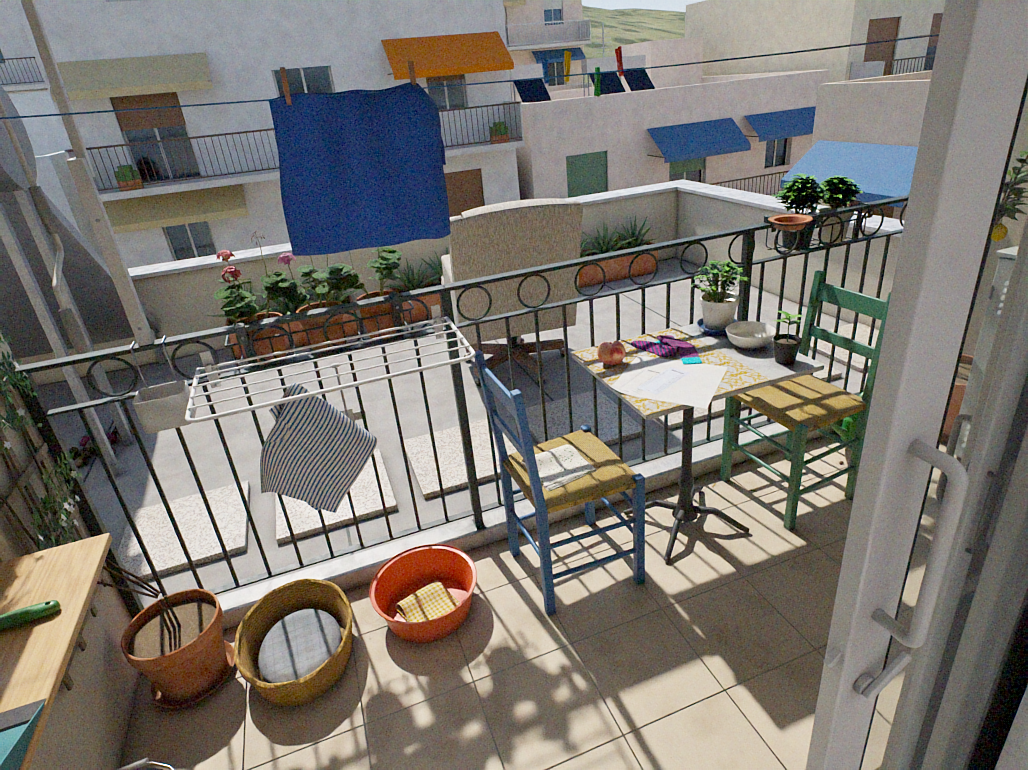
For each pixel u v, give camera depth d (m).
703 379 1.957
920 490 0.565
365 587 2.259
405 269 4.759
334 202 1.403
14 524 1.463
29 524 1.566
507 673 1.881
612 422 3.103
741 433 2.964
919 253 0.457
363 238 1.455
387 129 1.387
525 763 1.631
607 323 4.396
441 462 2.911
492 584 2.217
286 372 4.109
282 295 1.893
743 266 2.378
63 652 1.081
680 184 5.489
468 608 2.078
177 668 1.800
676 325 4.250
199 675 1.860
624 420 3.110
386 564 2.180
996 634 0.824
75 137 1.560
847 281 3.963
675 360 2.099
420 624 1.922
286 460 1.684
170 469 3.127
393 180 1.423
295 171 1.356
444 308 2.008
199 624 1.890
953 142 0.418
